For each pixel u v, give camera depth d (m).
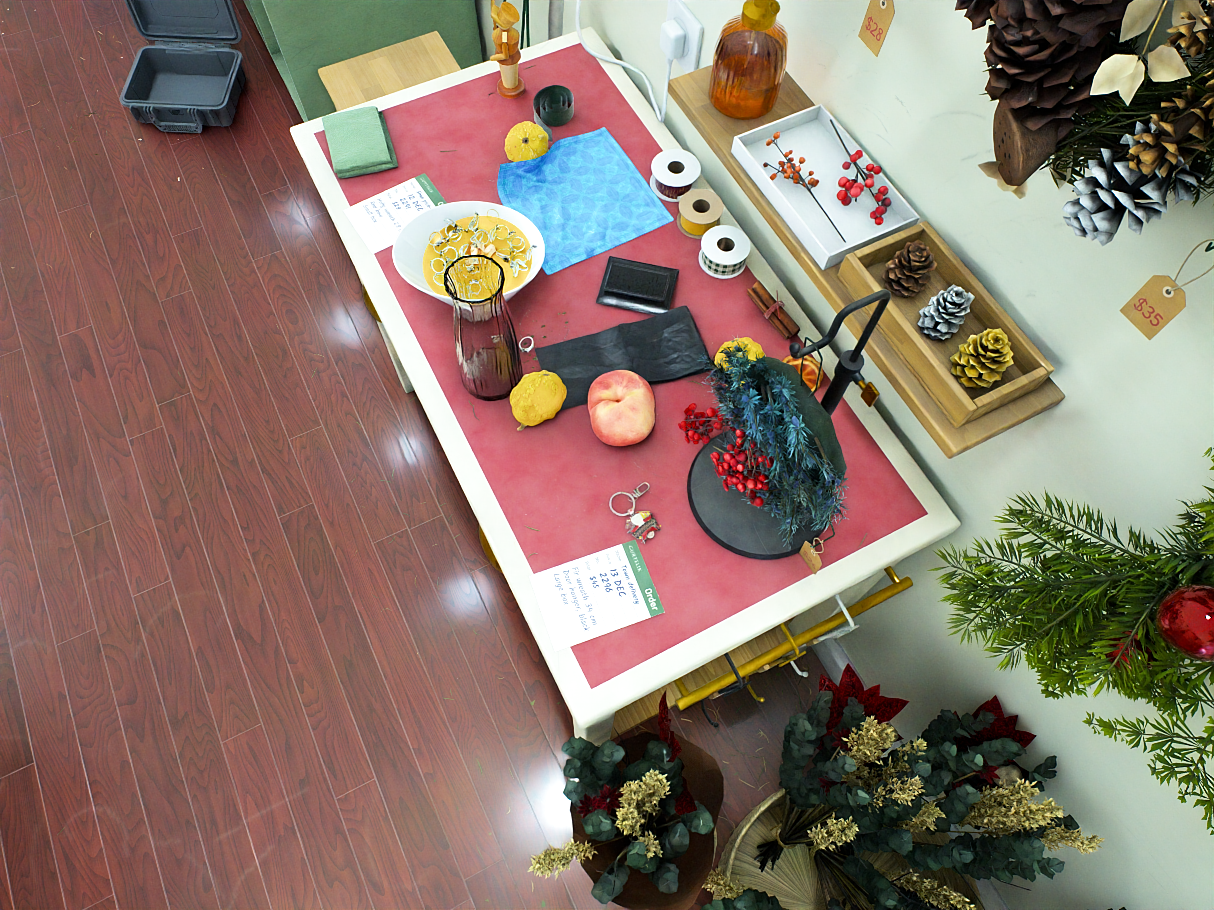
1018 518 0.717
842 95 0.916
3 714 1.612
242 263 2.082
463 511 1.804
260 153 2.240
